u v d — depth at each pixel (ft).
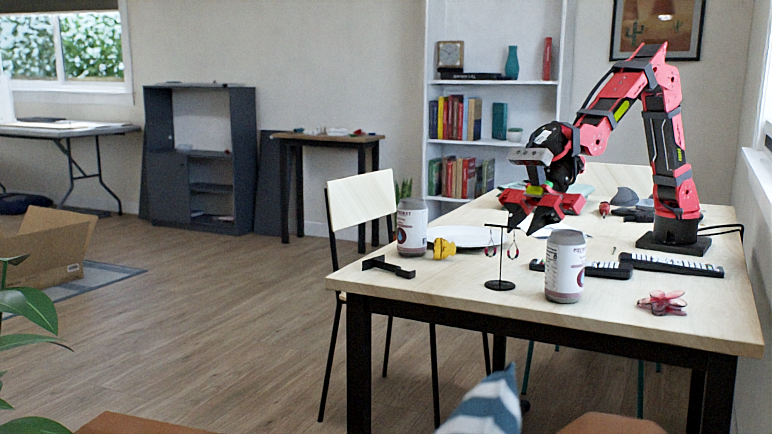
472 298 3.836
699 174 12.032
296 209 15.895
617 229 5.635
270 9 15.210
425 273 4.318
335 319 6.999
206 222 15.979
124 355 8.968
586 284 4.118
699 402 6.974
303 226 15.588
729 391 3.413
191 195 17.124
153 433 3.239
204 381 8.215
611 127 4.321
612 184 8.321
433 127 13.007
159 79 16.963
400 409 7.552
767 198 4.421
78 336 9.615
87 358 8.872
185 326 10.009
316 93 15.092
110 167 18.249
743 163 9.451
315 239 15.422
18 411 7.487
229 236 15.649
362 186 7.229
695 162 12.024
